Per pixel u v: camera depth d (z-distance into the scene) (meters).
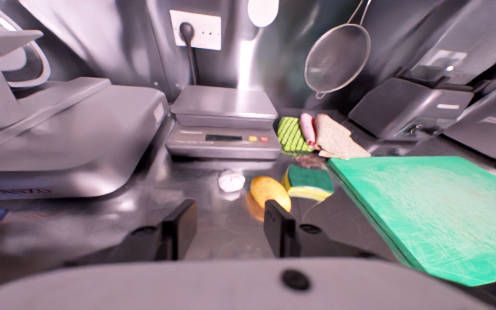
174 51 0.451
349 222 0.267
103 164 0.214
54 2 0.354
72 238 0.205
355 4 0.405
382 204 0.288
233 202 0.273
